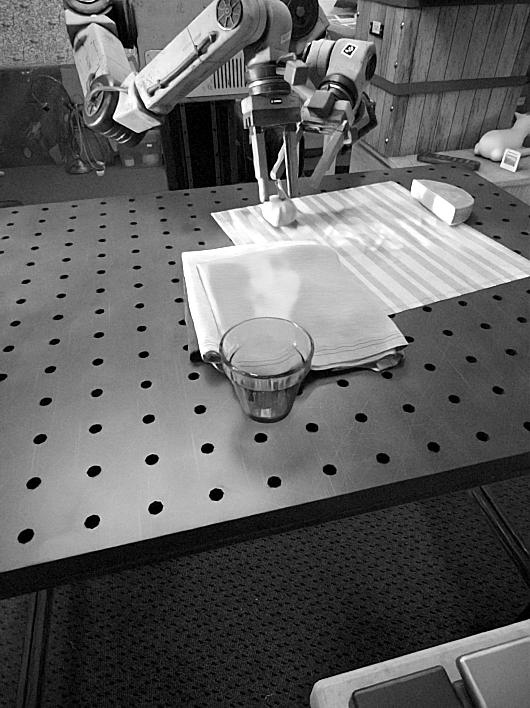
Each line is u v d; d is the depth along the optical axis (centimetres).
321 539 121.1
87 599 110.4
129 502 39.2
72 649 102.6
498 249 71.1
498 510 103.1
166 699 95.6
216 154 122.2
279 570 115.2
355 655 101.2
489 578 113.3
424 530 122.7
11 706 94.9
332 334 52.2
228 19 60.3
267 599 110.1
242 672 99.0
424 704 31.0
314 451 43.0
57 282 65.3
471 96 132.8
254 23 61.0
